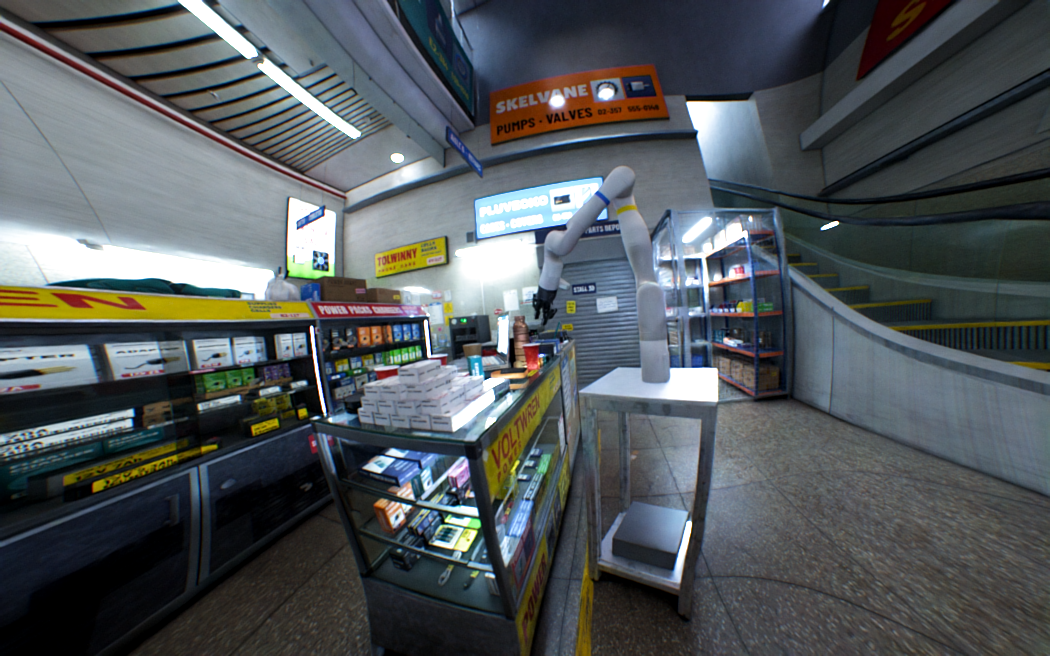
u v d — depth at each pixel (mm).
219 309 932
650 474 1596
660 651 581
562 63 4131
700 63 3614
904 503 955
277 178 3665
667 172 3954
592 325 3855
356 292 1956
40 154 2392
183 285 925
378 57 2450
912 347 1291
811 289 2018
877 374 1372
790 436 1604
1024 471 1085
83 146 2503
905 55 2475
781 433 1689
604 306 3811
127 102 2709
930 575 754
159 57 2541
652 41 3748
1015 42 2283
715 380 752
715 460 1596
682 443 1931
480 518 479
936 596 715
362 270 5265
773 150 3500
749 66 3454
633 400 716
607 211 4143
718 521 1038
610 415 2742
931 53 2378
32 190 2337
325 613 732
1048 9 2236
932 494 1005
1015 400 1059
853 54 3015
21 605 701
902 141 2602
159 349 789
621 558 825
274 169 3537
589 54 4011
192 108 2915
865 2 3016
